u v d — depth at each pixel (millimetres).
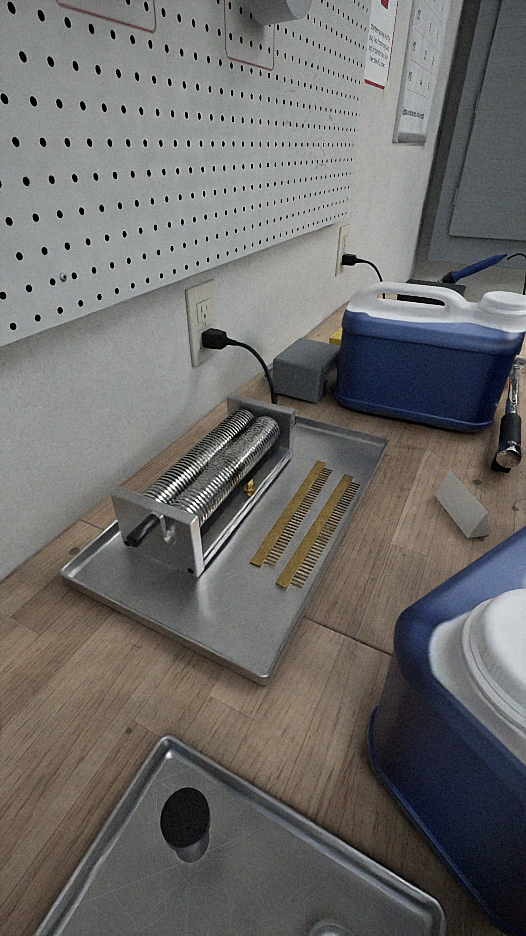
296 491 567
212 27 482
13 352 406
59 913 251
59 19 338
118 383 540
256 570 464
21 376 420
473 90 1628
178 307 603
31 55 328
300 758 326
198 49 473
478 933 254
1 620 418
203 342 664
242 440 535
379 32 959
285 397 791
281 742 334
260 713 351
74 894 261
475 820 225
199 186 535
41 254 378
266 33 570
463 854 244
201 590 443
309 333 1060
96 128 391
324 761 324
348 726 344
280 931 252
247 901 262
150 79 428
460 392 644
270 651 391
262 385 830
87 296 433
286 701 359
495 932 254
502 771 192
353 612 428
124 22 387
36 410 445
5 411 415
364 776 317
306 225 840
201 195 543
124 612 417
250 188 635
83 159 388
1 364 399
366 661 387
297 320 995
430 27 1270
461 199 1804
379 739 290
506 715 175
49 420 463
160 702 358
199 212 549
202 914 257
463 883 250
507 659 179
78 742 333
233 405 609
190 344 649
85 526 522
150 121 442
